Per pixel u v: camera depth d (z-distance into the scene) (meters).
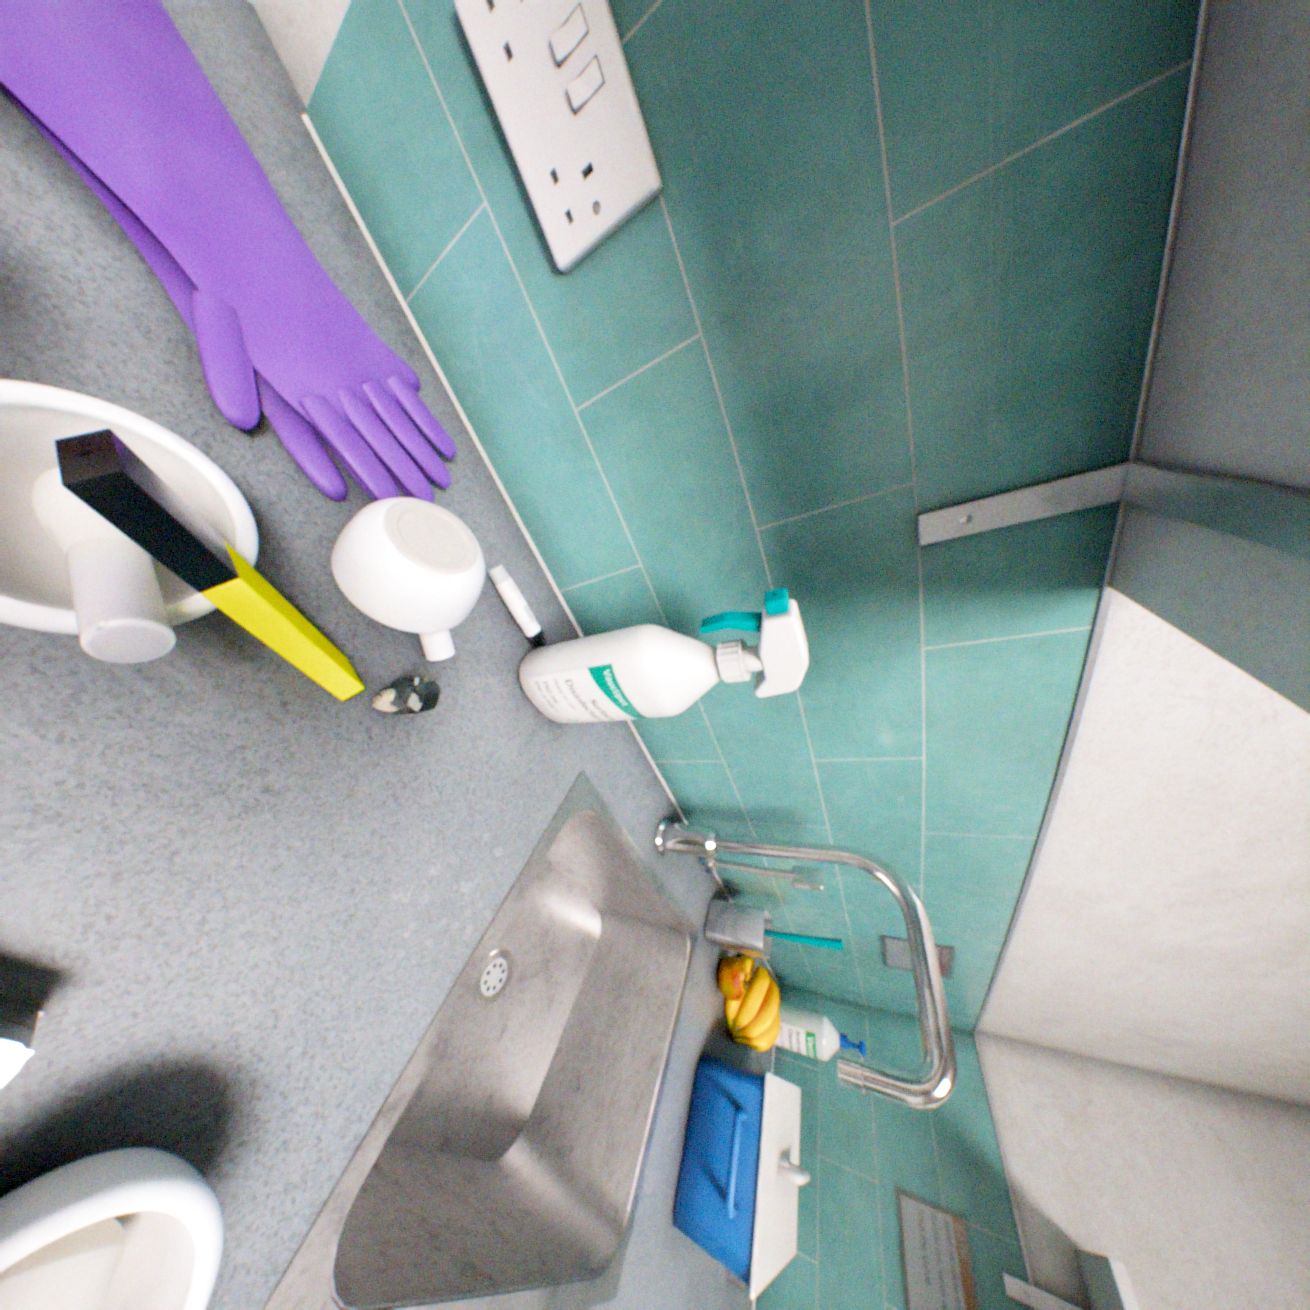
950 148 0.159
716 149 0.185
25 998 0.114
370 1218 0.231
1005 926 0.504
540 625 0.393
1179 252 0.148
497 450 0.344
